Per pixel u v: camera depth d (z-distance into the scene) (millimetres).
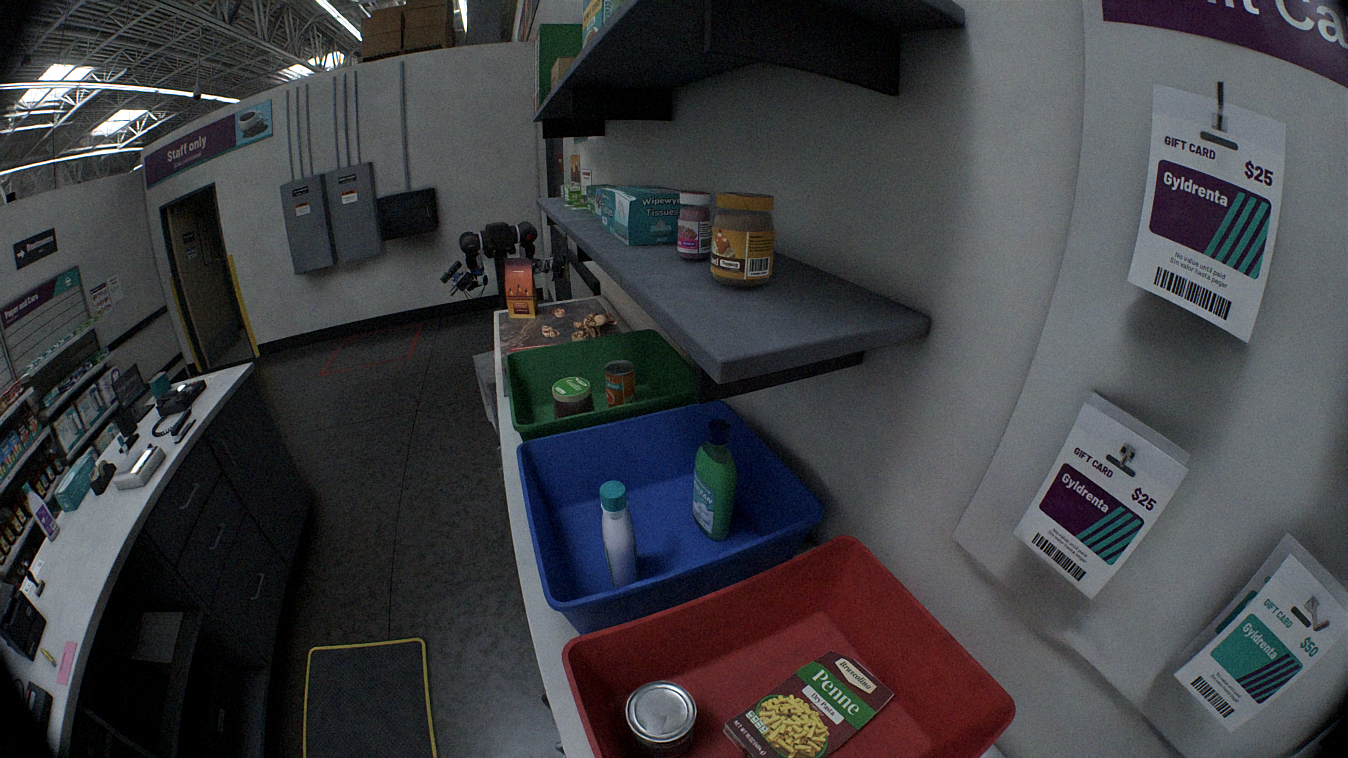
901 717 386
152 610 429
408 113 3110
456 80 3174
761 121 622
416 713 911
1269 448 88
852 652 490
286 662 881
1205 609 117
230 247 2637
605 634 391
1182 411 166
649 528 721
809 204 570
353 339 3647
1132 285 199
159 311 2167
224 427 971
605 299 1830
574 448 725
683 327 370
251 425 1169
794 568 486
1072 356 260
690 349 360
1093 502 208
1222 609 100
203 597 586
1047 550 245
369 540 1562
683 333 368
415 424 2434
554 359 1041
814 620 548
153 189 1751
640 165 1176
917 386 455
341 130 2844
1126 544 177
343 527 1593
